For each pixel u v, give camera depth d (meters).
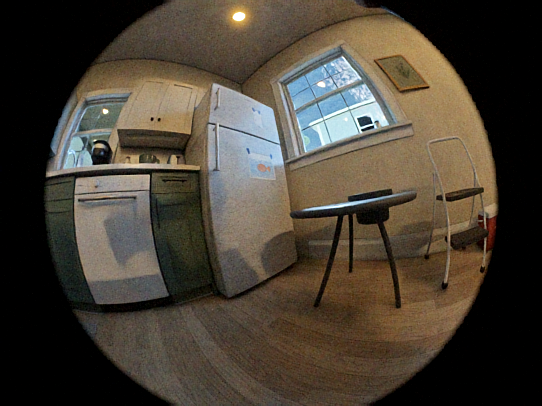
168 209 0.687
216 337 0.390
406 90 0.505
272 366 0.238
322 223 1.254
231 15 0.521
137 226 0.528
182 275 0.666
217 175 0.803
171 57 0.930
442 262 0.343
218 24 0.641
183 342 0.305
